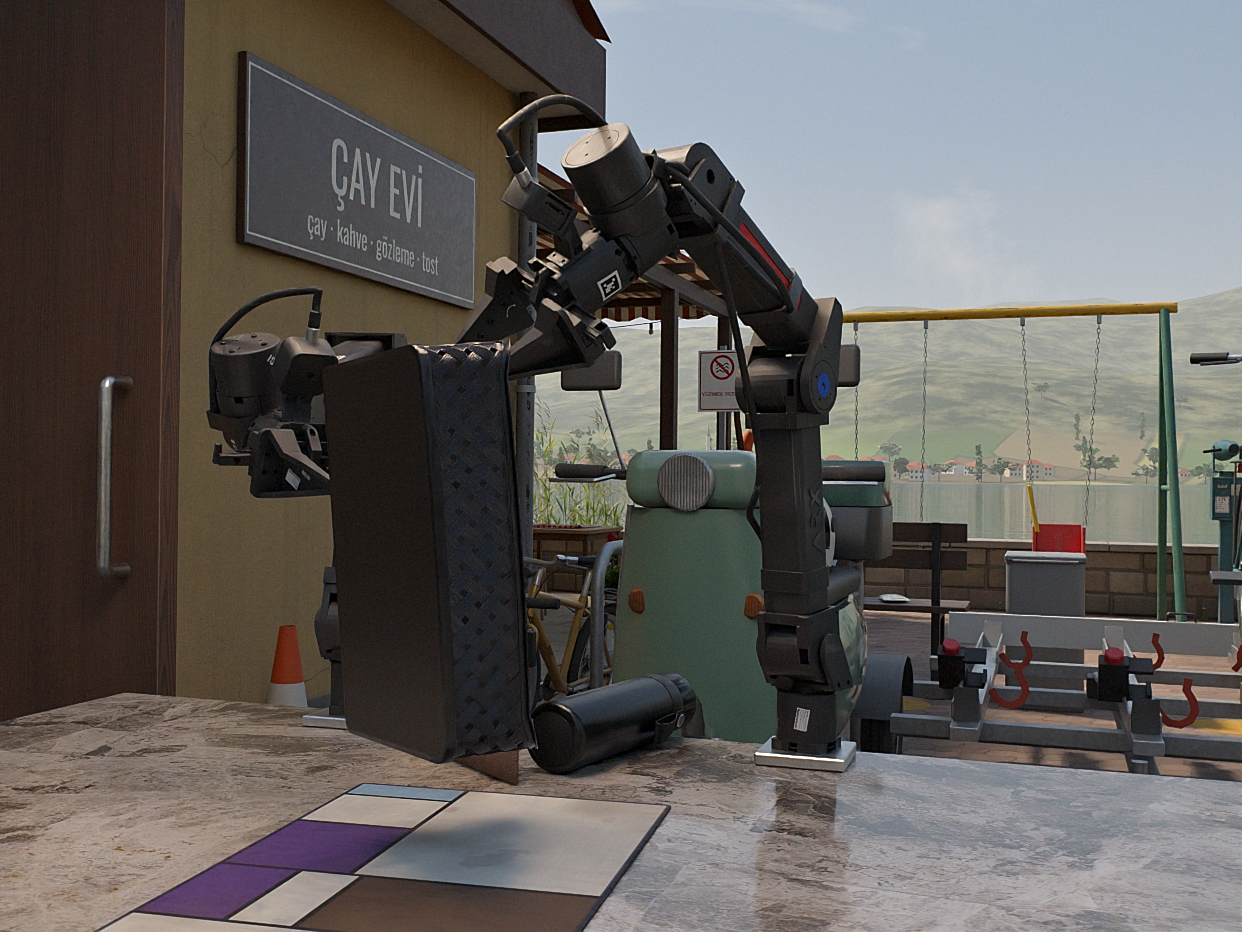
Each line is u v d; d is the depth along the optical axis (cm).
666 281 831.3
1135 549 948.3
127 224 198.1
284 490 106.7
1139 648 479.8
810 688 124.0
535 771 119.7
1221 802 110.9
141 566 196.1
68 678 202.4
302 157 379.9
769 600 123.2
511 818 102.4
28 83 207.6
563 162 99.3
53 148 205.1
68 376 203.1
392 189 432.0
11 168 209.1
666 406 846.1
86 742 130.4
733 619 230.0
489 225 514.0
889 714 391.9
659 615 233.7
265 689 369.3
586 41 540.9
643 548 235.9
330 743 131.2
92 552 200.5
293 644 340.1
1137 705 312.6
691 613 230.2
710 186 105.4
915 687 409.3
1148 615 947.3
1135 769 254.3
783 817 104.4
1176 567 772.4
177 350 197.9
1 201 210.0
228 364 111.0
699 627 230.3
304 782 114.5
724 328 990.6
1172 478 790.5
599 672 430.0
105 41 200.5
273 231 366.0
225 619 351.1
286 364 108.0
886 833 100.0
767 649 123.3
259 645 366.3
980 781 117.7
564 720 117.6
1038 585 558.1
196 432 338.5
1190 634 473.9
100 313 200.3
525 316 105.8
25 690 206.4
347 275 410.5
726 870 90.2
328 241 394.0
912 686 432.8
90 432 200.9
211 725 139.8
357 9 415.1
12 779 114.4
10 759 122.3
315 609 394.2
